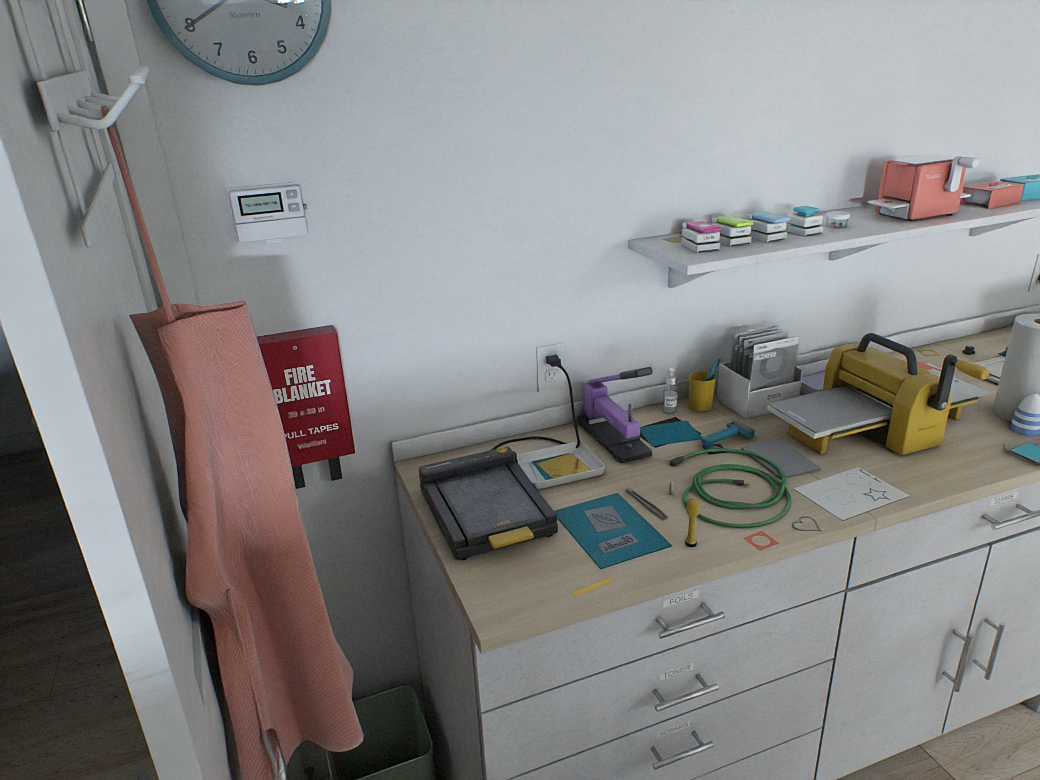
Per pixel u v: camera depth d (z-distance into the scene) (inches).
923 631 68.37
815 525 56.67
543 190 63.77
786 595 59.32
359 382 64.32
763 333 72.70
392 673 77.93
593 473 63.55
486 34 57.34
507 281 65.76
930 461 64.23
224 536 38.48
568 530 57.15
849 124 72.58
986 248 85.79
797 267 76.97
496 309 66.40
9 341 20.74
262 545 39.12
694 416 73.29
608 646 54.12
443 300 64.25
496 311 66.48
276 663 43.71
